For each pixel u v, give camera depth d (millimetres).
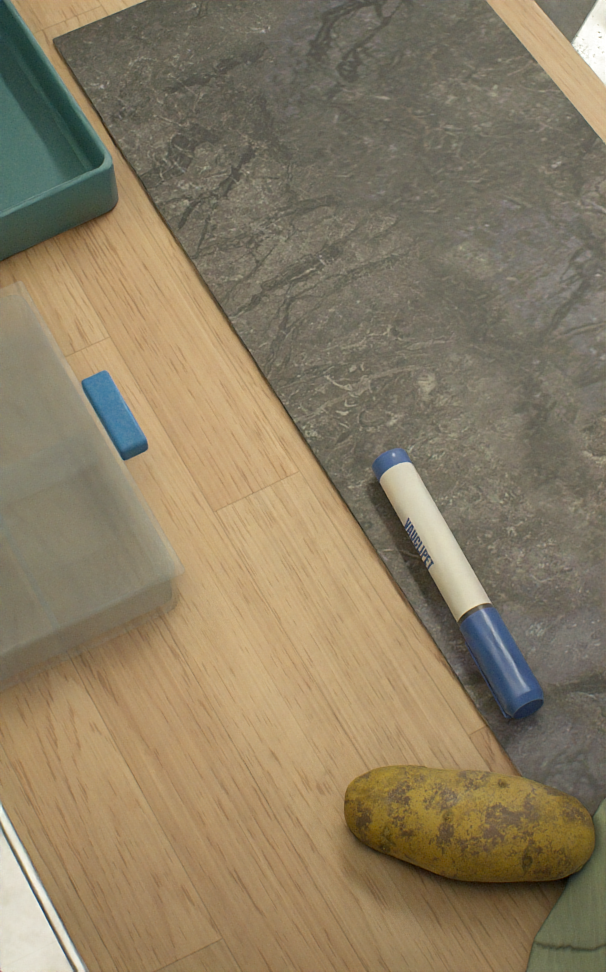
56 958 575
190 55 1051
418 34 1055
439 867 766
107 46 1057
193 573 872
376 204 988
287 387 925
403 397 920
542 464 897
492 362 930
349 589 865
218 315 954
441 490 890
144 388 931
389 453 882
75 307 959
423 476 895
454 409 915
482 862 760
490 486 891
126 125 1023
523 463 897
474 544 873
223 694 837
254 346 939
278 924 774
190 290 963
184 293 962
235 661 846
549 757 812
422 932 771
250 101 1030
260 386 930
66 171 1002
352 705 832
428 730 824
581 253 966
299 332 943
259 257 970
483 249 969
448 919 774
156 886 785
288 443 911
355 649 848
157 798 809
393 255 969
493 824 763
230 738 824
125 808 806
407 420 913
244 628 855
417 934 770
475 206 985
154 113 1027
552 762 810
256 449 909
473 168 1000
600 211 981
